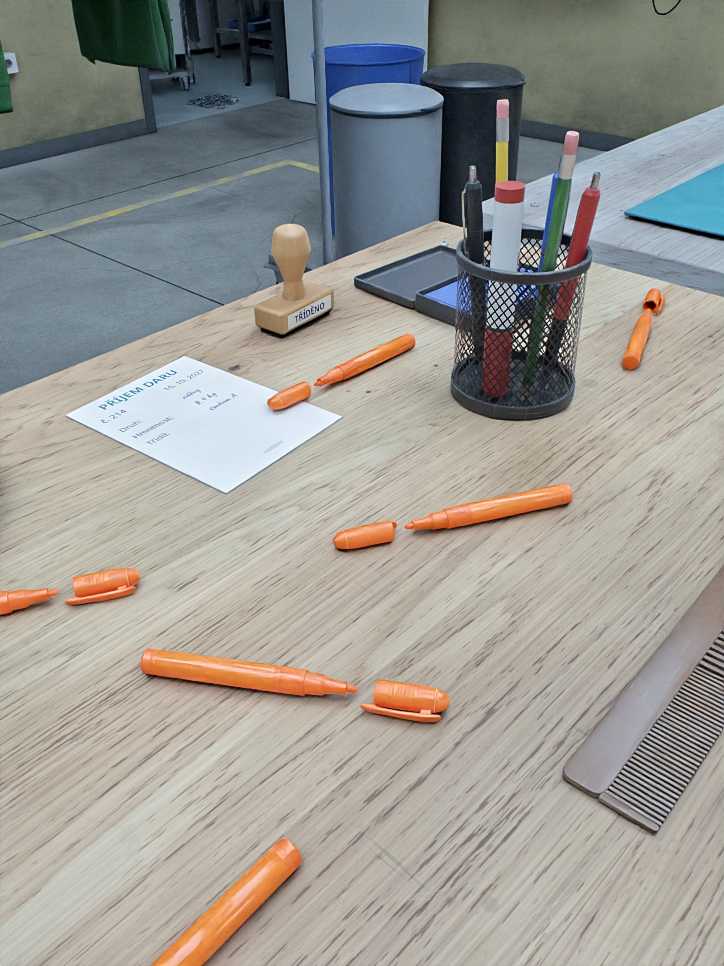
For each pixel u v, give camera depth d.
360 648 0.400
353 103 2.527
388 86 2.612
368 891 0.305
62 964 0.287
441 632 0.408
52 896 0.306
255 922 0.297
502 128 0.533
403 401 0.585
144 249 3.297
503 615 0.416
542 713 0.368
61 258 3.237
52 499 0.501
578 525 0.471
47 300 2.919
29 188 3.973
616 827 0.324
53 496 0.503
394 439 0.546
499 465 0.520
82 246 3.337
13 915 0.301
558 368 0.606
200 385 0.606
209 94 5.575
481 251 0.543
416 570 0.444
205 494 0.502
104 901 0.304
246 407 0.580
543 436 0.546
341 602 0.426
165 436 0.552
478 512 0.468
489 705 0.372
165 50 1.846
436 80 2.794
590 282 0.744
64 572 0.448
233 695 0.379
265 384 0.608
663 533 0.464
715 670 0.381
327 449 0.538
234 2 6.848
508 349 0.559
